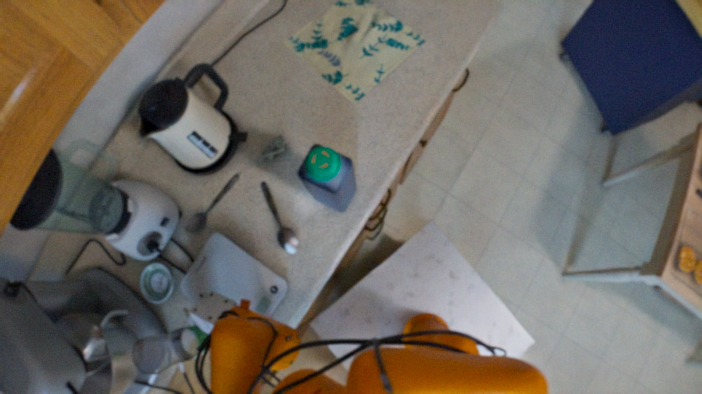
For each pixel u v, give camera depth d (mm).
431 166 1737
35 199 412
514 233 1654
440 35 863
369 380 262
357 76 839
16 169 283
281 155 804
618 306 1551
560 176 1707
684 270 839
